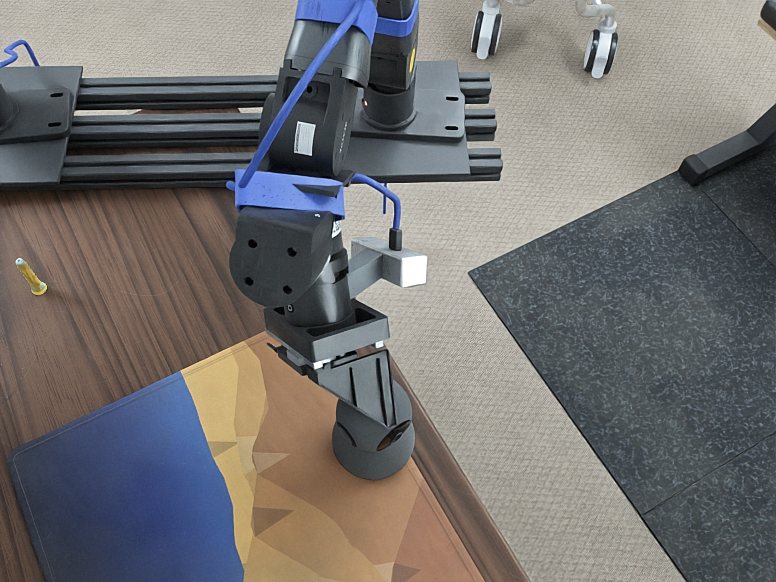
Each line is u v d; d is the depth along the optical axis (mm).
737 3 2169
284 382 817
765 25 1560
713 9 2155
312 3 554
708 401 1567
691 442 1523
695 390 1578
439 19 2112
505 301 1672
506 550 739
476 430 1532
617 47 2073
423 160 926
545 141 1905
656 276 1712
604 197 1824
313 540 737
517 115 1945
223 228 916
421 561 730
